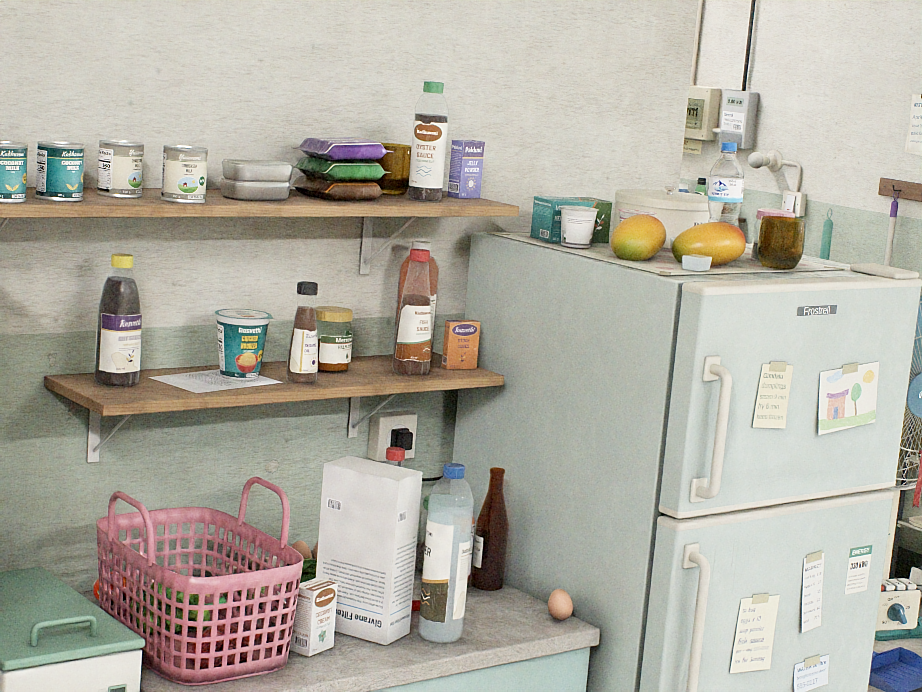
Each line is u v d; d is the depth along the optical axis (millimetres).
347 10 2990
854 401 3003
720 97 6637
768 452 2897
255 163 2804
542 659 2878
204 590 2498
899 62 5967
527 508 3099
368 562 2758
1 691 2383
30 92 2674
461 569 2777
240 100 2898
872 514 3100
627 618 2905
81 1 2695
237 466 3038
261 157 2944
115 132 2773
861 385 3007
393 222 3137
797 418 2924
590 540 2969
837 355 2955
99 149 2667
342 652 2719
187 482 2983
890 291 3007
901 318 3040
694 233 2962
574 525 3000
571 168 3366
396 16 3053
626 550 2899
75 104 2723
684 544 2817
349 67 3015
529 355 3074
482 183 3242
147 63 2783
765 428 2880
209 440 2993
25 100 2672
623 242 2946
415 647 2767
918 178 5928
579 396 2974
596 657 2972
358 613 2779
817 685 3095
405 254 3167
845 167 6175
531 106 3276
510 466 3131
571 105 3335
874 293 2982
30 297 2741
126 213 2575
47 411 2798
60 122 2714
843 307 2940
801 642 3050
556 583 3046
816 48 6253
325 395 2858
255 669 2589
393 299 3171
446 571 2767
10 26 2635
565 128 3337
